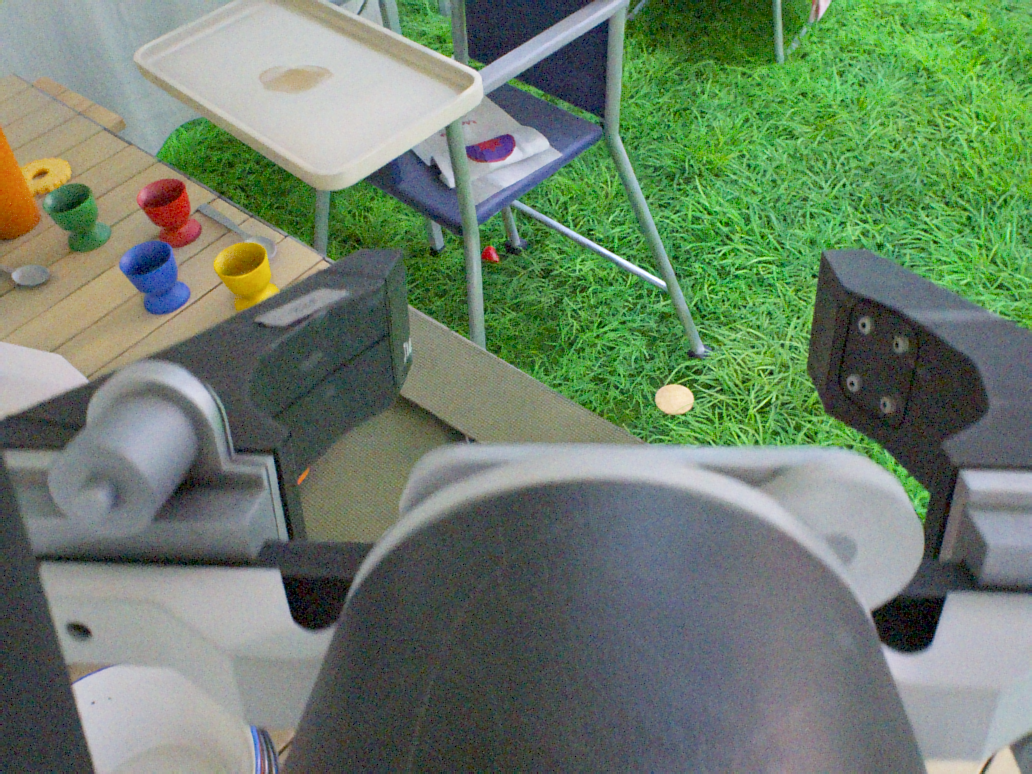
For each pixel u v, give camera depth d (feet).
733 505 0.261
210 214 3.050
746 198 6.279
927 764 1.752
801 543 0.265
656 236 4.664
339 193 6.812
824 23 7.711
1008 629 0.308
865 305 0.509
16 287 2.925
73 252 3.005
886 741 0.209
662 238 6.152
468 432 2.313
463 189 3.592
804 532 0.271
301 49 3.575
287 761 0.230
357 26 3.610
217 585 0.340
